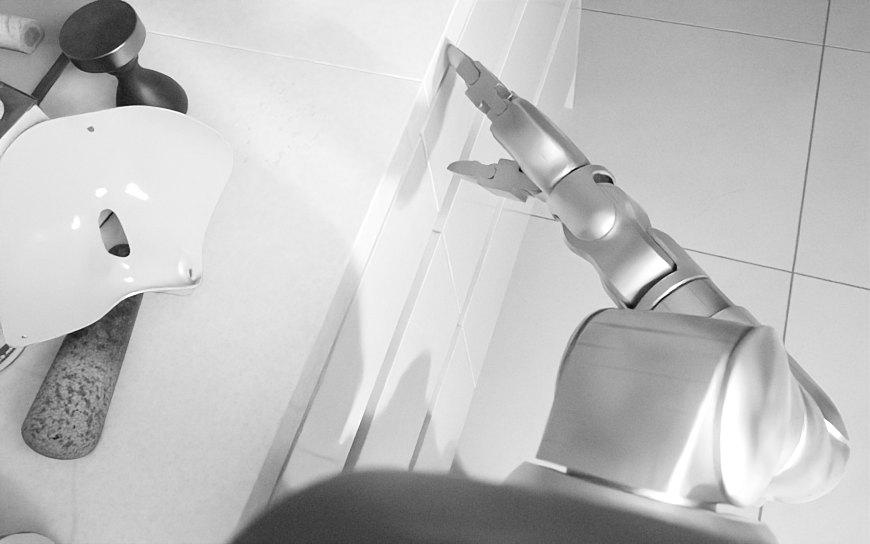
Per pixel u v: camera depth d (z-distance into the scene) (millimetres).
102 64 540
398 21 667
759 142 1642
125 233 540
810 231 1531
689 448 257
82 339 506
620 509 100
